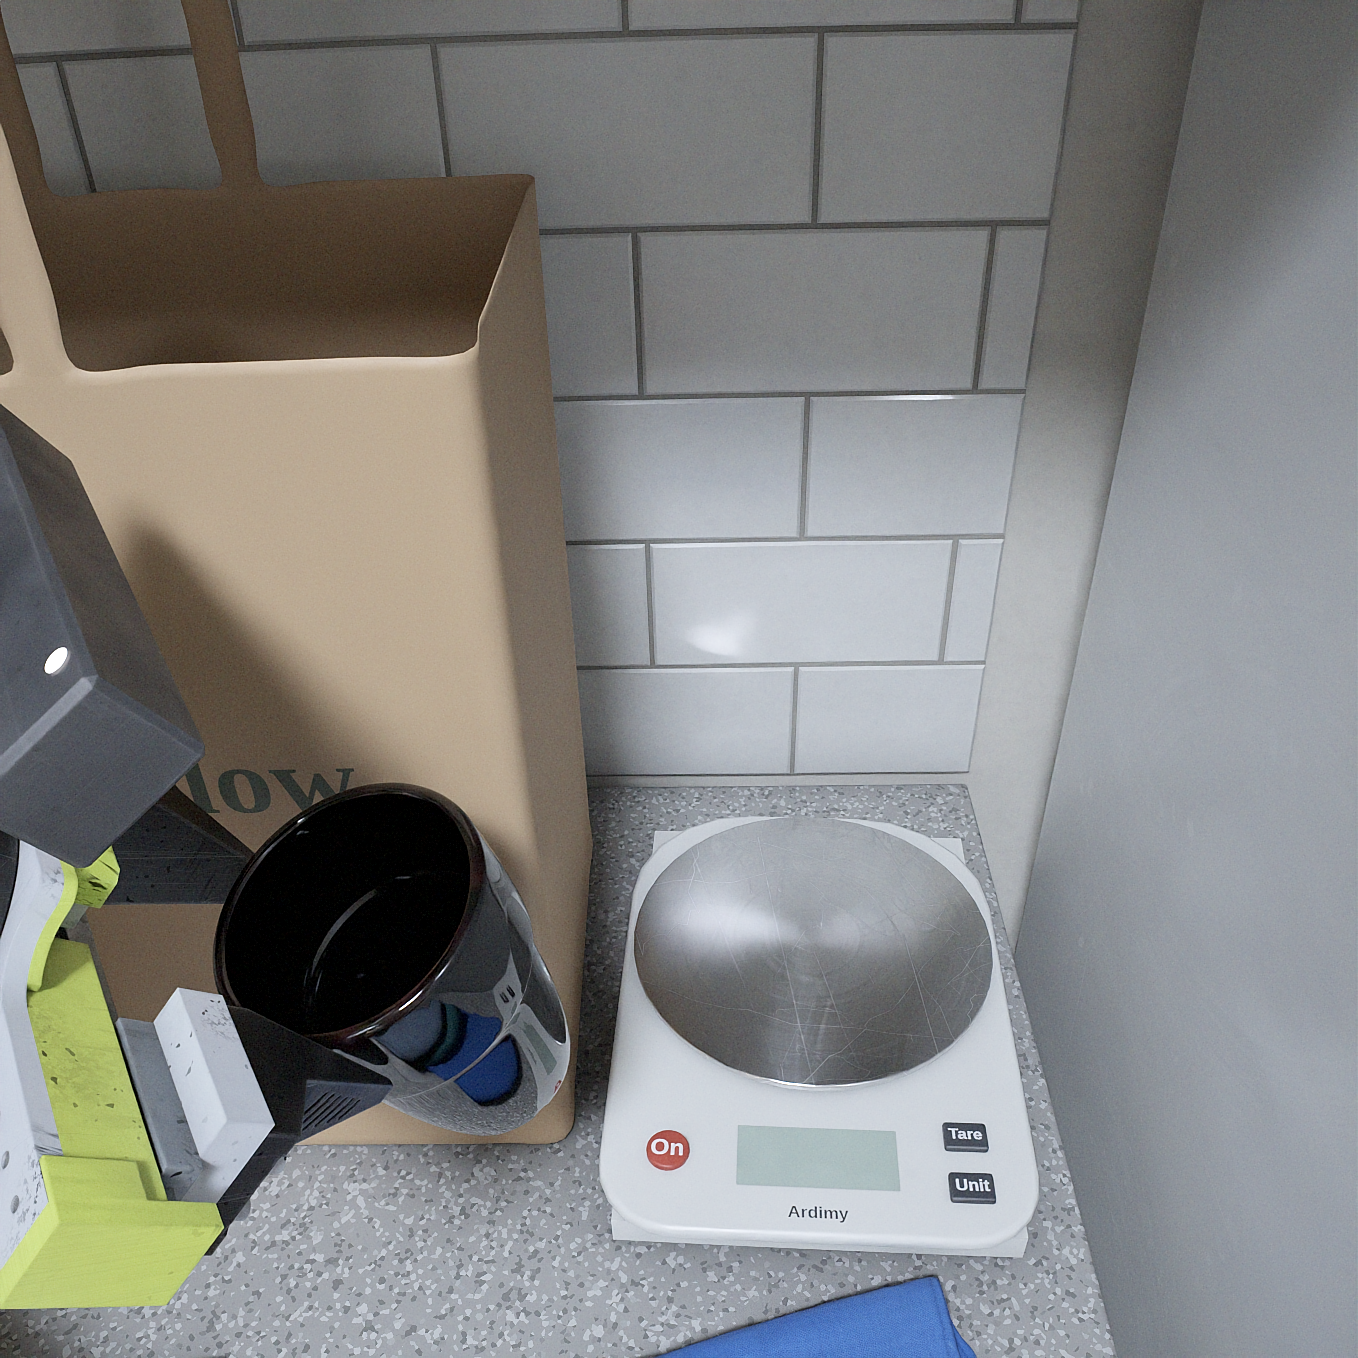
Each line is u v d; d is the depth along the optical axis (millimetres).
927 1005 526
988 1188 459
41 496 241
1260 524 391
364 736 383
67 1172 210
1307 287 356
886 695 663
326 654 365
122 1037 251
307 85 488
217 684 371
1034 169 502
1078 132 497
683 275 531
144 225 467
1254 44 385
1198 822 444
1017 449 578
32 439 271
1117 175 506
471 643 361
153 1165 227
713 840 613
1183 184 447
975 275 529
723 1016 525
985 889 623
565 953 514
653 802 683
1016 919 770
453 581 349
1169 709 471
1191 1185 451
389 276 480
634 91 488
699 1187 466
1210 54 419
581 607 633
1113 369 557
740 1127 486
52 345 308
